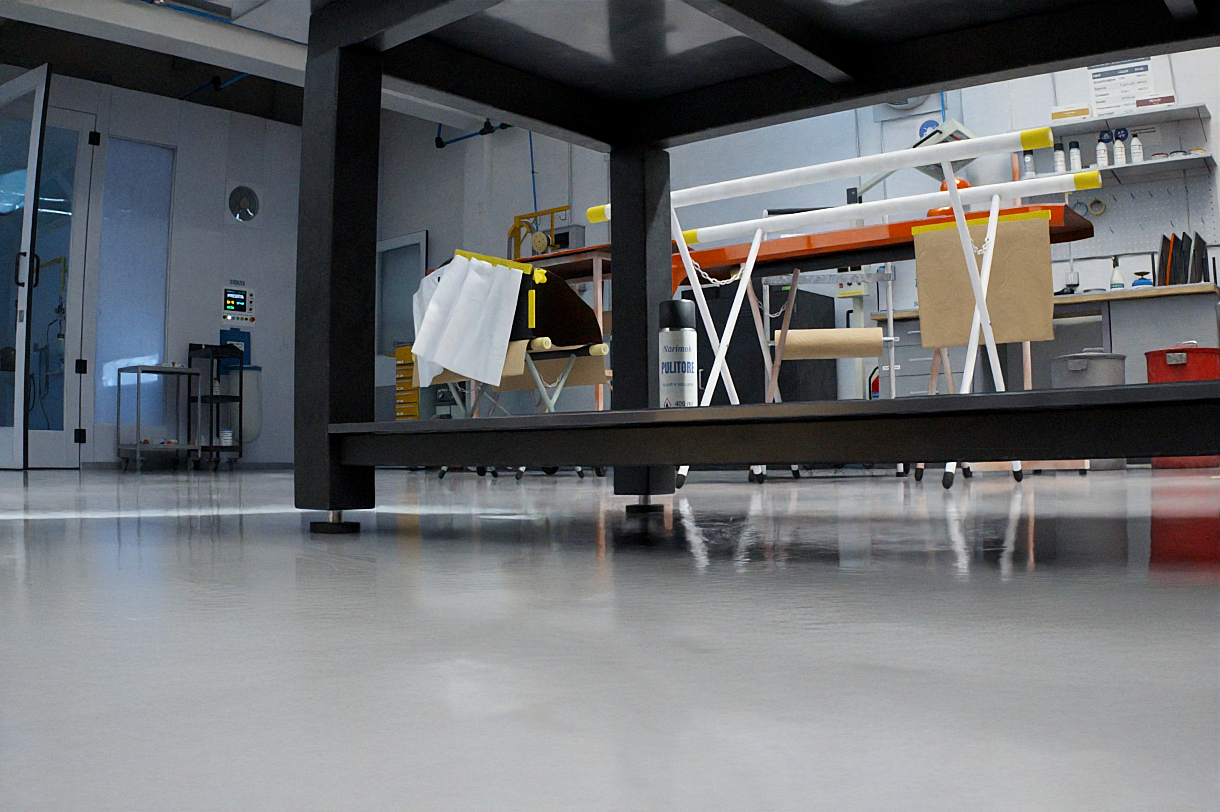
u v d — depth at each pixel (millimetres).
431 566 958
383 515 1816
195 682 434
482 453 1195
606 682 455
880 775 304
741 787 300
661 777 313
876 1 1443
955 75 1529
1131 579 716
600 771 320
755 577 847
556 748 348
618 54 1673
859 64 1635
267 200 9293
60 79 7732
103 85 8037
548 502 2342
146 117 8355
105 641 519
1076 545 999
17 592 685
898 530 1307
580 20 1531
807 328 6790
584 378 5066
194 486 3513
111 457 8033
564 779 312
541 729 373
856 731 358
